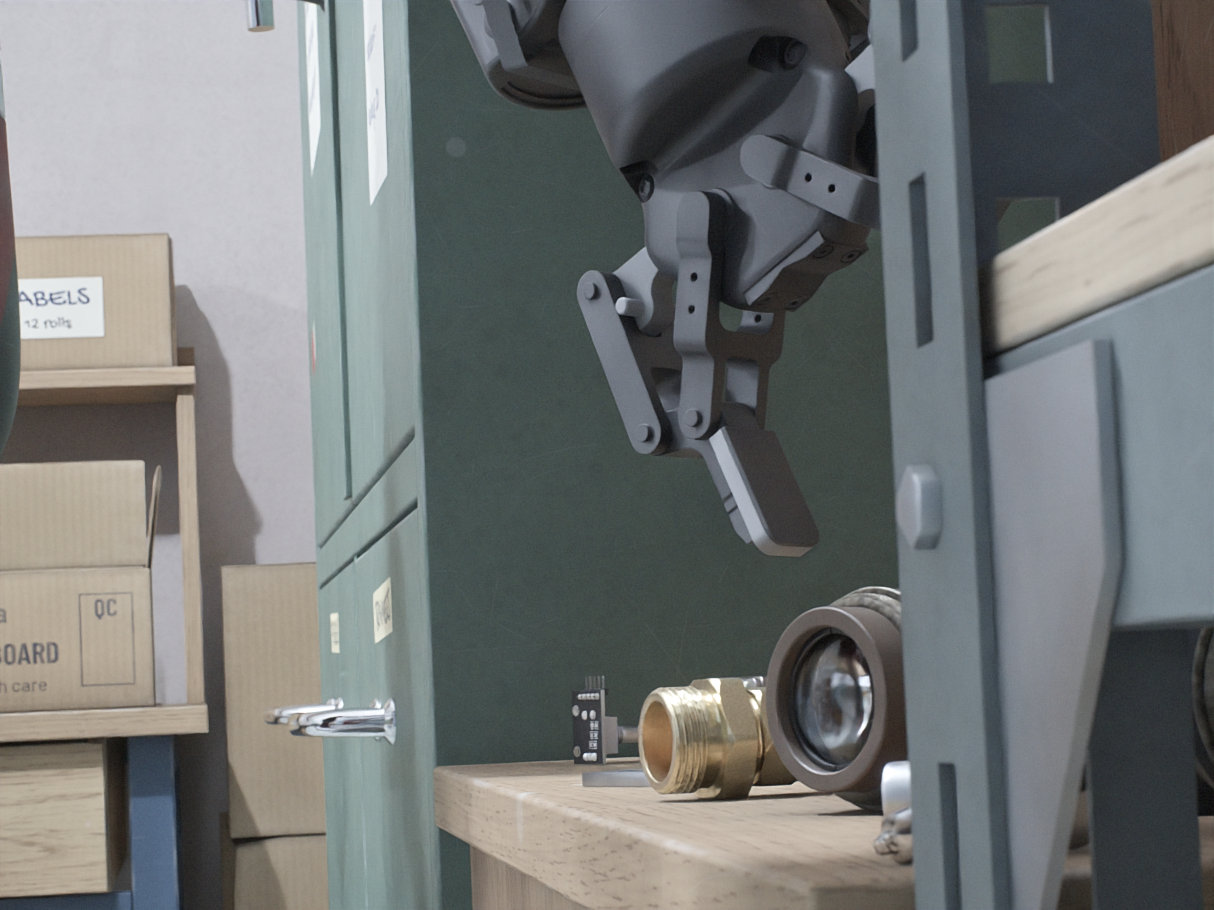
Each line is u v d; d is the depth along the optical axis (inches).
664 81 31.87
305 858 104.59
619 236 46.41
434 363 45.85
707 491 46.27
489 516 45.76
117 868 108.05
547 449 45.98
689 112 32.41
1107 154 16.86
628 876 24.11
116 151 131.62
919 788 16.26
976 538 14.95
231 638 104.99
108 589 101.77
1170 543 12.51
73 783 99.34
